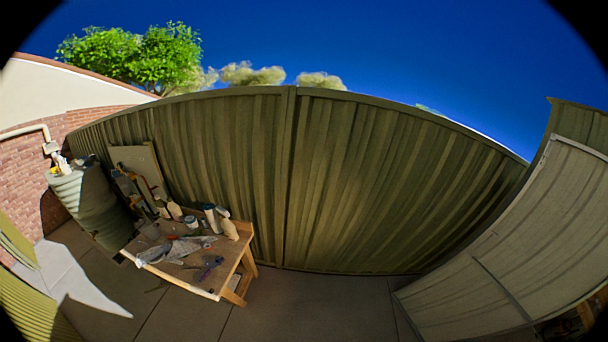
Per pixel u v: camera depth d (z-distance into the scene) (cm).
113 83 109.7
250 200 90.4
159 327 49.0
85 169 59.1
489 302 31.4
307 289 118.7
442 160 59.6
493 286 34.5
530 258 22.0
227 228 70.7
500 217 42.2
